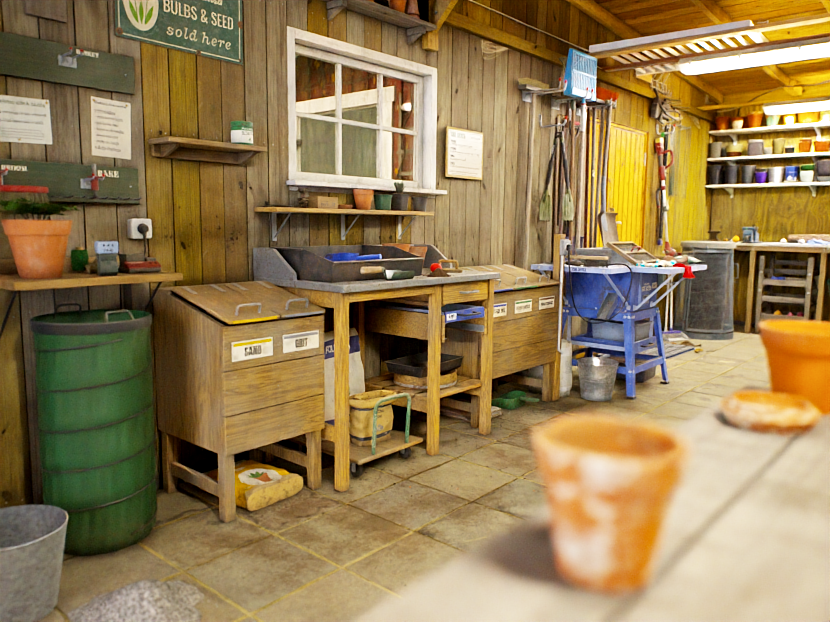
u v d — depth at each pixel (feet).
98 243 7.307
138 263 7.899
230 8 9.350
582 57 16.192
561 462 1.802
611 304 14.618
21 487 7.878
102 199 8.222
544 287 13.306
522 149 15.250
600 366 13.858
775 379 3.725
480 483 9.531
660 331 15.498
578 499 1.809
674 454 1.917
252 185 9.906
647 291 15.014
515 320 12.605
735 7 16.679
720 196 25.119
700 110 23.127
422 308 12.074
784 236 23.842
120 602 6.129
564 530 1.882
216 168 9.428
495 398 14.226
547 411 13.251
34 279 6.896
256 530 8.006
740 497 2.509
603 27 17.630
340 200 11.235
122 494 7.391
